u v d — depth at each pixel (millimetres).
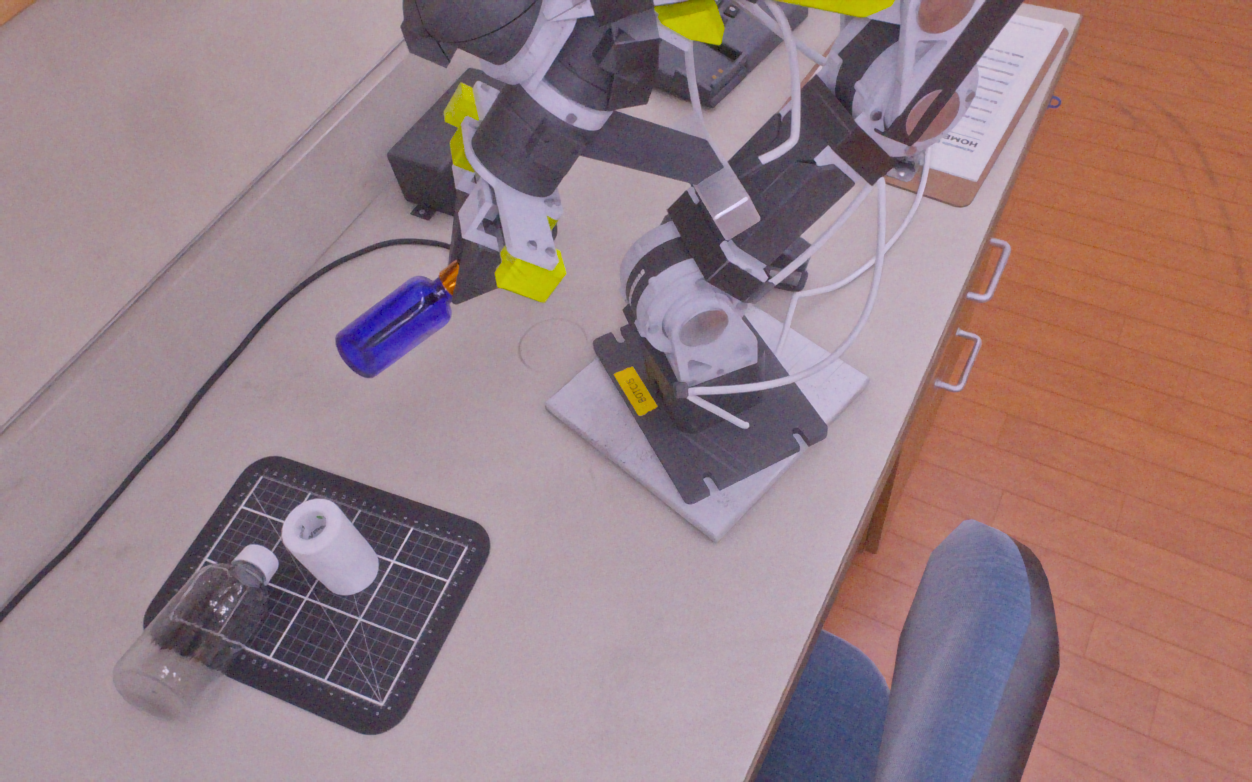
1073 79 2061
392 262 888
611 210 899
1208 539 1423
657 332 628
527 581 686
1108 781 1244
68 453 722
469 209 501
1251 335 1628
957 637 505
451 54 433
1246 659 1316
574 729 621
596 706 628
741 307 636
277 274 857
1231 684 1299
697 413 699
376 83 888
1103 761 1259
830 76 567
